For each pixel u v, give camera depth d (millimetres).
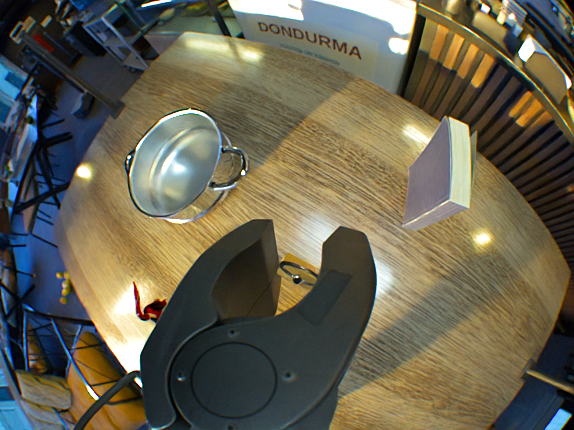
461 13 224
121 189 519
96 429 617
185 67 569
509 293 280
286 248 403
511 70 200
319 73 465
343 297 79
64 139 1791
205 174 463
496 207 325
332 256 102
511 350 240
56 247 1499
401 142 396
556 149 251
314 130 437
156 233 465
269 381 56
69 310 1410
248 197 436
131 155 430
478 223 332
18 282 1900
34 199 1071
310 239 397
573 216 259
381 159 398
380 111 417
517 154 423
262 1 525
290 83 473
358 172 403
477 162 351
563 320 450
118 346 435
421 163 317
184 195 464
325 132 431
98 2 651
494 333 271
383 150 401
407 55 469
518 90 275
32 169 1303
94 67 2290
